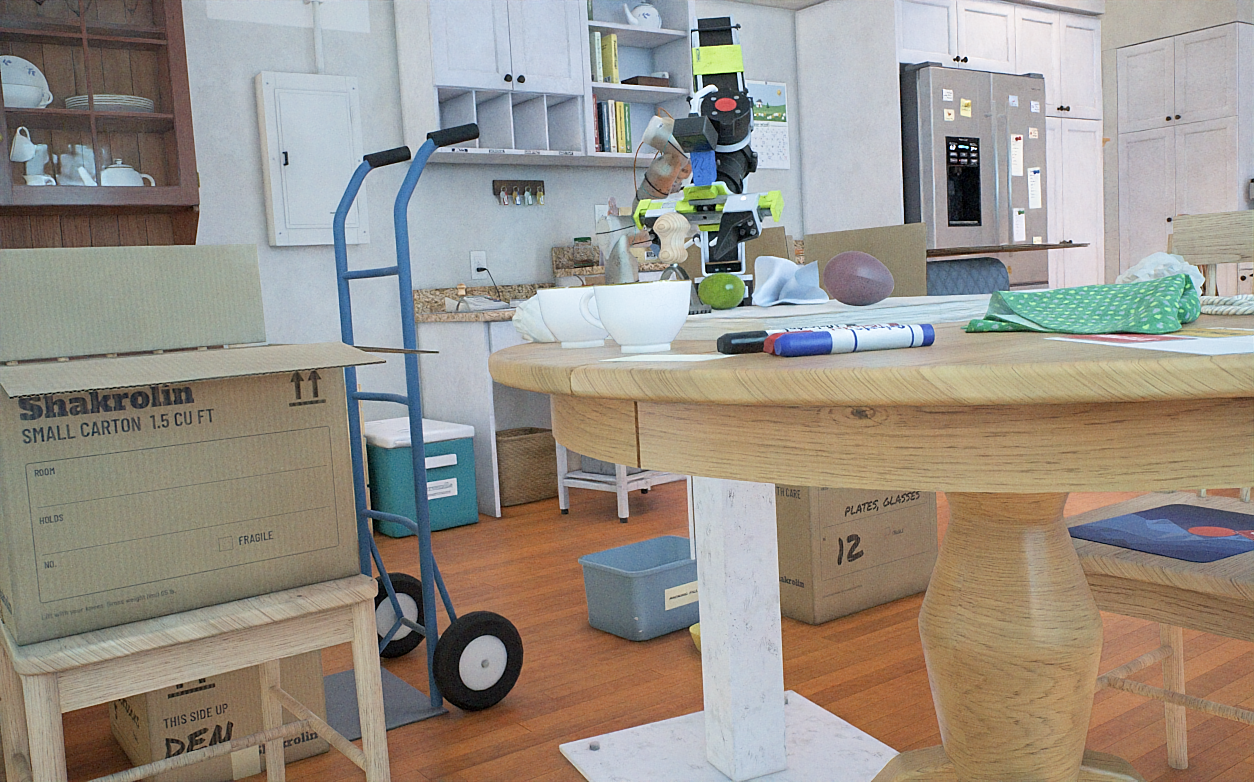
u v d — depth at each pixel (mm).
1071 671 1079
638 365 794
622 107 4673
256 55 4037
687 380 732
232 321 1647
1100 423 673
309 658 1983
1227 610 1247
